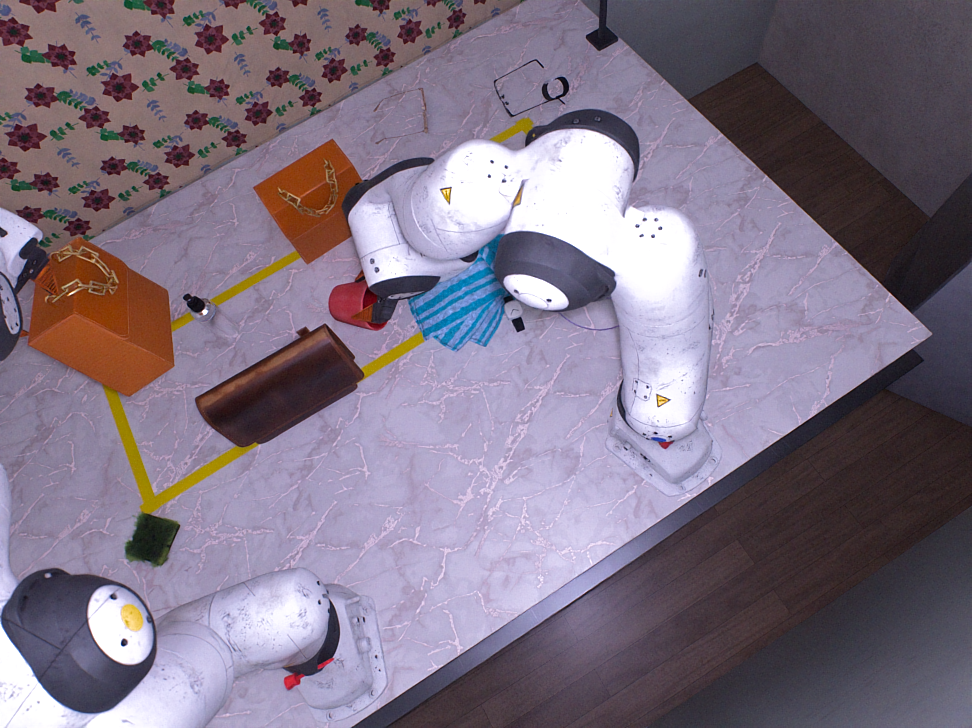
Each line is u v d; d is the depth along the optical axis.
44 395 1.357
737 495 1.896
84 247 0.989
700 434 1.073
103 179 1.419
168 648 0.610
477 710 1.755
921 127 2.024
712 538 1.857
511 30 1.617
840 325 1.201
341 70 1.533
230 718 1.060
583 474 1.150
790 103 2.442
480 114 1.518
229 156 1.555
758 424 1.146
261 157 1.550
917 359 1.160
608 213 0.589
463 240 0.672
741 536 1.850
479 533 1.131
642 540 1.095
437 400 1.241
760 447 1.130
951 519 1.797
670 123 1.438
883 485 1.856
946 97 1.892
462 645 1.062
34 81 1.182
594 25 1.588
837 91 2.254
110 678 0.455
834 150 2.333
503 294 1.268
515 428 1.200
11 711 0.434
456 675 1.047
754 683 1.462
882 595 1.502
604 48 1.551
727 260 1.284
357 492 1.188
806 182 2.294
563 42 1.578
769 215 1.313
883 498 1.842
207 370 1.332
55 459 1.293
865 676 1.088
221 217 1.491
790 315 1.221
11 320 0.666
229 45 1.330
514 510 1.139
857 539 1.807
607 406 1.194
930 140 2.019
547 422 1.196
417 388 1.257
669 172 1.386
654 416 0.795
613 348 1.239
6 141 1.236
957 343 1.596
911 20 1.862
